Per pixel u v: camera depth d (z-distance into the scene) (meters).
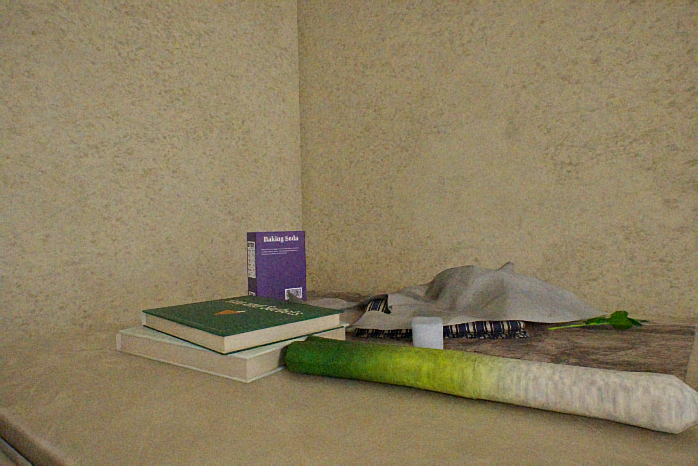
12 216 0.635
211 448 0.274
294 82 1.056
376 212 0.940
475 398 0.334
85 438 0.292
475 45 0.801
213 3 0.890
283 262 0.752
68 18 0.692
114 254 0.741
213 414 0.325
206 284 0.872
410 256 0.893
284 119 1.031
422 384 0.349
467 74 0.811
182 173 0.835
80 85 0.704
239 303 0.551
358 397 0.350
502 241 0.780
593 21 0.686
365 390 0.364
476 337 0.508
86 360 0.468
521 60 0.753
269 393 0.363
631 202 0.662
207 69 0.878
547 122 0.730
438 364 0.342
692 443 0.267
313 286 1.055
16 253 0.638
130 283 0.761
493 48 0.781
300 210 1.068
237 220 0.929
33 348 0.521
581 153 0.701
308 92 1.049
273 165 1.005
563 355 0.440
